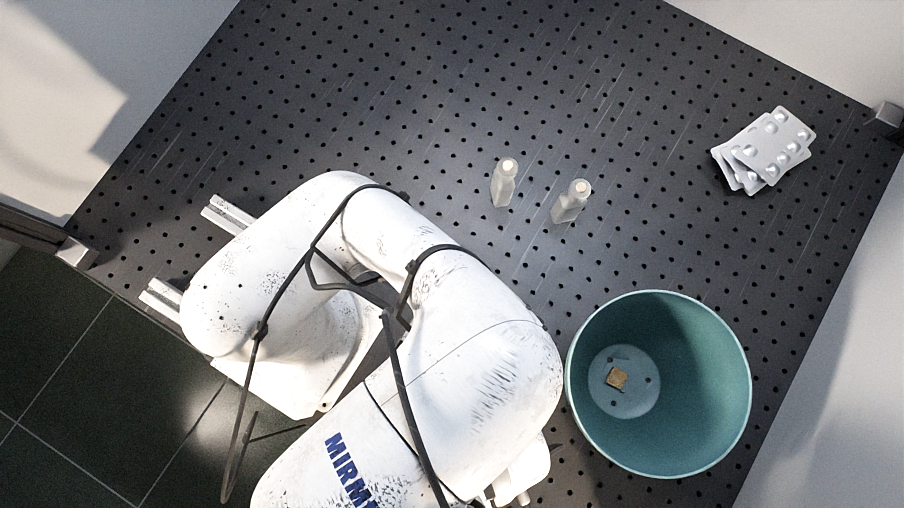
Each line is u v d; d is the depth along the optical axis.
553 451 0.573
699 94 0.786
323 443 0.275
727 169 0.741
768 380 0.708
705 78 0.791
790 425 0.660
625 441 0.657
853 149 0.770
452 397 0.269
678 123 0.777
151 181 0.759
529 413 0.278
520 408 0.275
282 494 0.268
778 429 0.678
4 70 0.566
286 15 0.809
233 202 0.753
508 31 0.805
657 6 0.816
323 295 0.435
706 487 0.682
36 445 1.567
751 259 0.739
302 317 0.437
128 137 0.762
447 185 0.758
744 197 0.756
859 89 0.765
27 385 1.599
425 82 0.789
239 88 0.786
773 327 0.721
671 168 0.764
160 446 1.567
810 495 0.566
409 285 0.331
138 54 0.703
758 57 0.797
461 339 0.281
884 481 0.492
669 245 0.742
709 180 0.761
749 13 0.755
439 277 0.313
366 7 0.812
